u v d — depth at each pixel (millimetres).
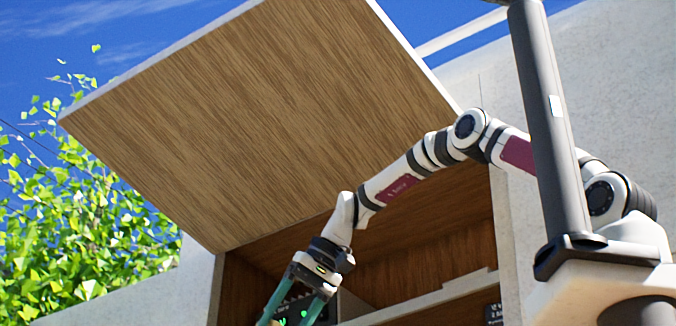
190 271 2206
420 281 2194
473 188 2057
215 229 2092
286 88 1759
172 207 2047
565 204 1000
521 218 1608
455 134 1342
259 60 1712
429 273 2190
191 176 1965
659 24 1654
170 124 1854
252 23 1649
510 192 1659
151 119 1848
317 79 1736
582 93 1679
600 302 985
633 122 1566
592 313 1006
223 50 1701
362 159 1887
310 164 1909
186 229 2101
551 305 990
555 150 1045
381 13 1629
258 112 1811
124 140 1899
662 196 1444
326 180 1942
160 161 1938
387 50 1672
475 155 1334
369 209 1490
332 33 1653
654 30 1653
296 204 2006
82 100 1847
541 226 1571
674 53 1593
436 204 2107
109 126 1872
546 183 1029
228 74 1744
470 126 1323
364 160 1888
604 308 997
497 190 1752
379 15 1618
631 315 967
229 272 2227
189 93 1787
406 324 1970
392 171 1443
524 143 1239
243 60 1715
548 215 1009
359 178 1929
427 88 1732
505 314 1576
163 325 2421
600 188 1079
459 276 2131
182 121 1845
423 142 1410
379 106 1775
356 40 1660
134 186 2004
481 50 2314
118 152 1927
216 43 1690
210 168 1942
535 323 1024
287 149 1882
